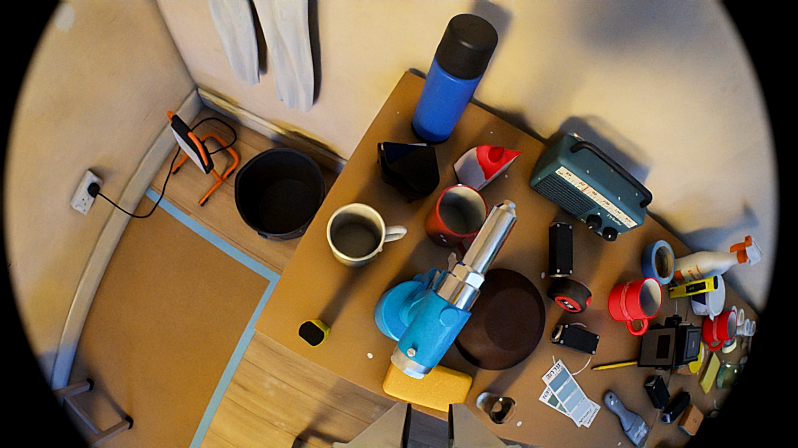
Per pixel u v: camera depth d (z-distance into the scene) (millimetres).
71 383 918
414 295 422
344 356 510
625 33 385
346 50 748
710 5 243
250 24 693
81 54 641
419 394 463
